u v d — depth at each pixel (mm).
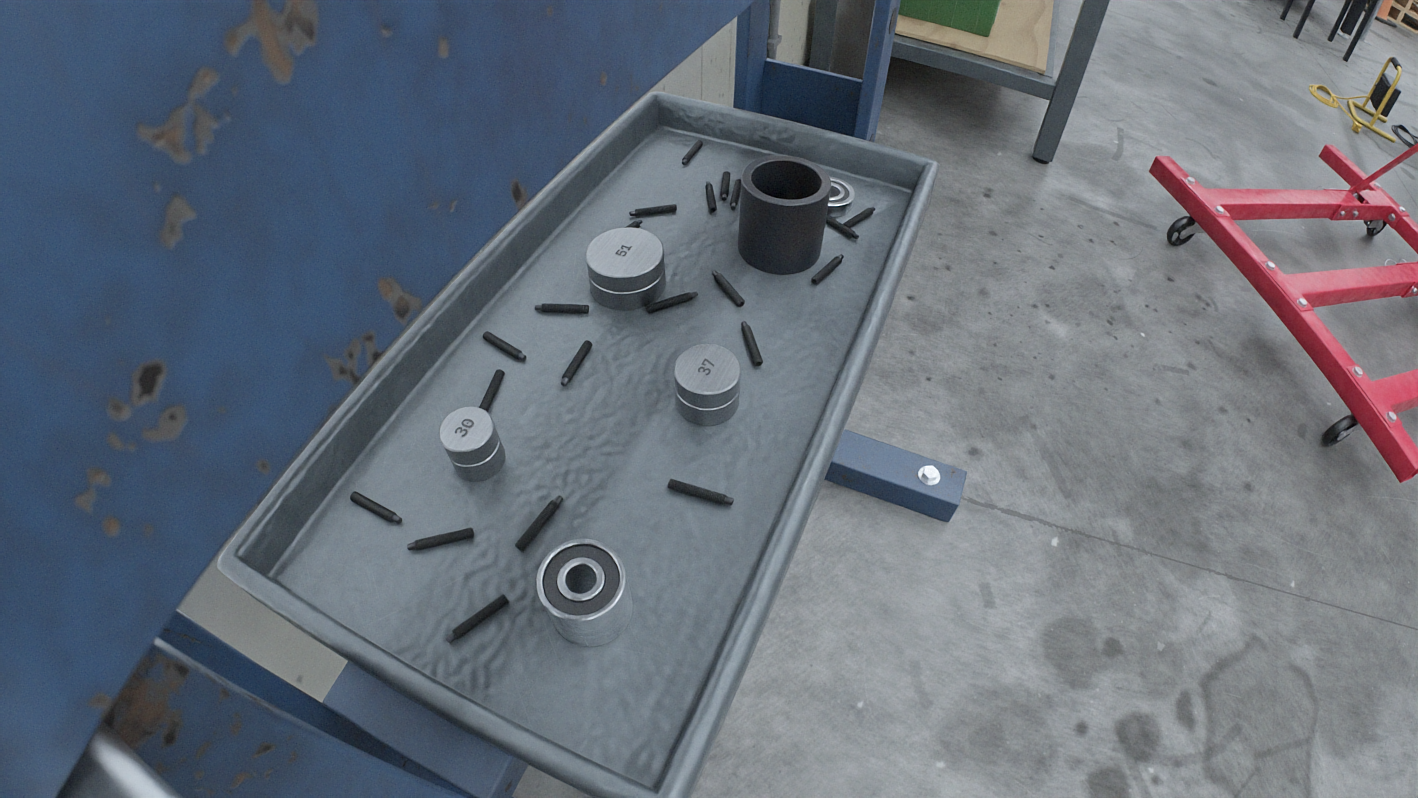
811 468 349
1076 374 1124
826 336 448
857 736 758
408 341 390
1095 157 1586
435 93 91
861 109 556
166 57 51
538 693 301
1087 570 899
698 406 386
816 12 1472
